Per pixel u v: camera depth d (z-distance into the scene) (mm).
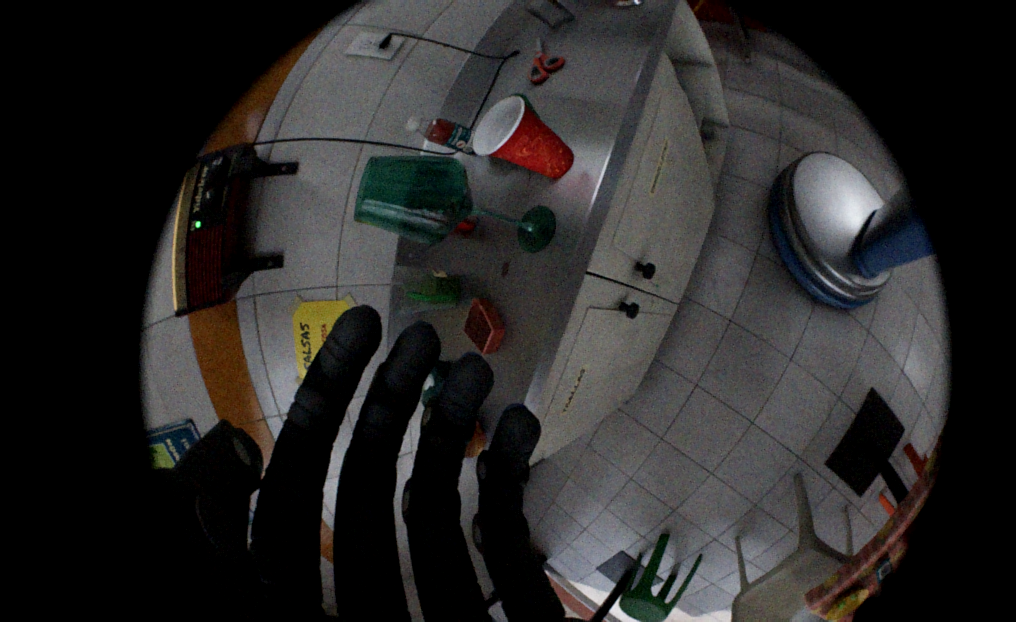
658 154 281
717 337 895
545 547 1894
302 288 326
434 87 258
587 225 256
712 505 957
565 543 1708
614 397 800
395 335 547
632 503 1273
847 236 278
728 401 893
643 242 394
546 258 296
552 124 245
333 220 311
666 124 248
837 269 344
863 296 307
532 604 58
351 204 321
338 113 170
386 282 476
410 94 240
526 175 291
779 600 348
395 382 86
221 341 188
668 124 251
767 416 773
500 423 91
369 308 77
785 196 435
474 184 368
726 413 902
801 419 659
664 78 177
